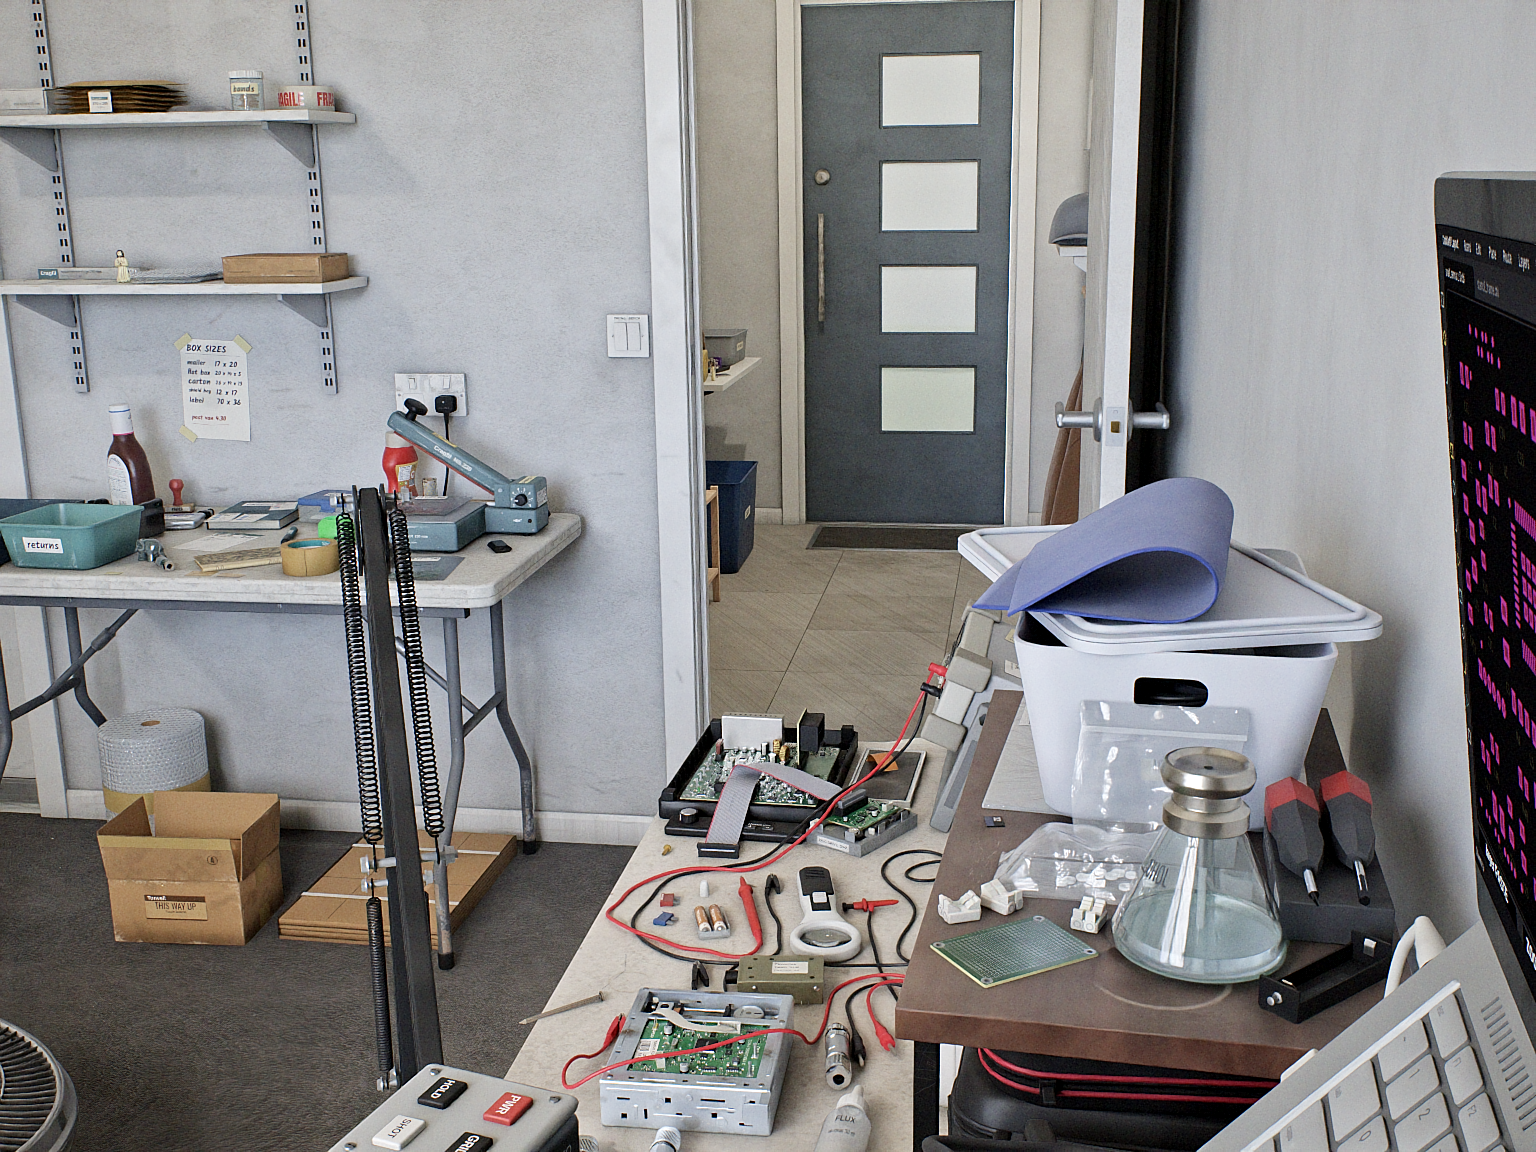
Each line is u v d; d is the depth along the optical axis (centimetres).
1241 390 182.1
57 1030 277.0
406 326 331.3
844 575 583.8
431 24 315.9
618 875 335.4
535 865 340.9
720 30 627.0
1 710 312.3
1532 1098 37.5
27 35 328.5
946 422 654.2
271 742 358.9
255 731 358.8
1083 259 350.5
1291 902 82.6
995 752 110.6
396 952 106.7
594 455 331.9
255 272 311.7
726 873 161.0
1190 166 244.5
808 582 574.5
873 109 627.6
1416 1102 41.5
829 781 184.2
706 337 599.0
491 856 334.8
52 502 319.9
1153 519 99.0
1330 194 131.6
